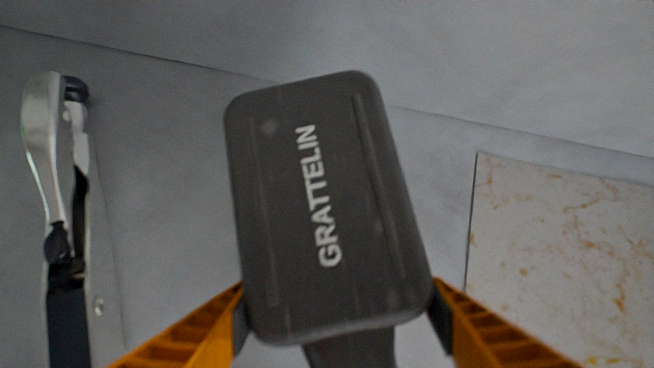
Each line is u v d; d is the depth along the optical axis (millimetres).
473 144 286
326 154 158
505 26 211
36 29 304
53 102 232
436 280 158
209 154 277
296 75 286
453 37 225
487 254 256
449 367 232
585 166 282
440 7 209
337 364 133
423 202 269
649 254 259
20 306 238
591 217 267
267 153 160
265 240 148
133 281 245
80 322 200
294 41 255
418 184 274
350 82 168
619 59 214
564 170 279
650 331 242
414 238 145
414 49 239
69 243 216
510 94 256
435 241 259
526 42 217
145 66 302
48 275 213
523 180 276
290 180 156
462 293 144
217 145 280
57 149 223
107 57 304
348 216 149
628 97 237
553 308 245
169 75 300
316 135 161
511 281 250
